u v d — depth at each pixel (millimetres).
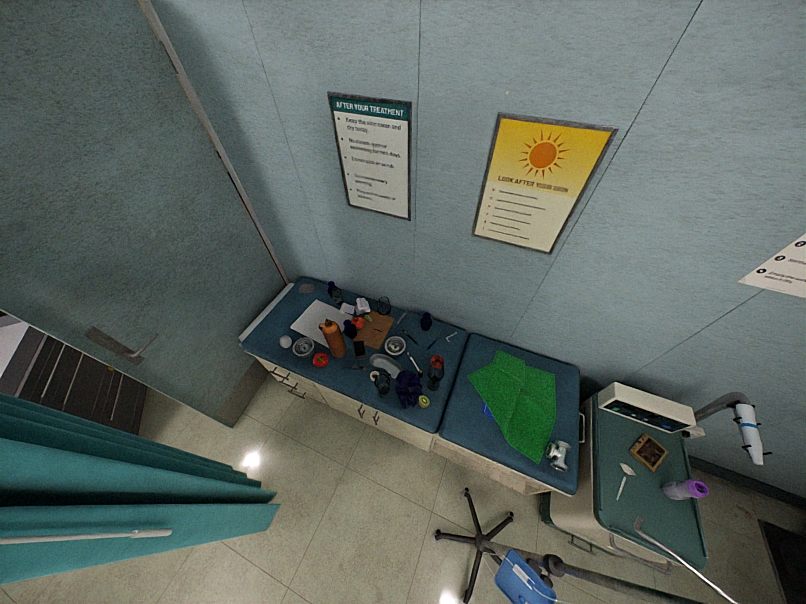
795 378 1044
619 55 633
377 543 1542
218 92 1128
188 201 1291
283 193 1415
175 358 1403
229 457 1818
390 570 1472
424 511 1632
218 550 1526
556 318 1301
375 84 877
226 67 1034
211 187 1384
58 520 514
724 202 750
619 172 793
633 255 948
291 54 910
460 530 1576
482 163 923
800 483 1475
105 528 595
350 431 1917
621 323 1175
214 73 1072
